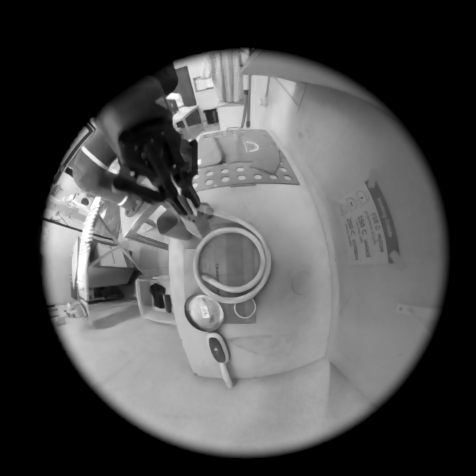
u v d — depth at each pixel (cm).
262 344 24.0
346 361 13.4
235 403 11.7
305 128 19.9
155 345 33.0
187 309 24.7
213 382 19.7
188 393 12.8
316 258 28.1
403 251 6.0
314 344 23.5
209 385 18.1
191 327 24.5
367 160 8.2
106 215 122.3
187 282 26.2
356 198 15.2
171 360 26.5
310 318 25.3
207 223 16.3
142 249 110.0
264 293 26.5
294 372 21.3
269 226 29.4
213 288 26.2
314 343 23.6
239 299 23.5
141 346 27.7
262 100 28.0
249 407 10.3
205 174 32.1
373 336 9.1
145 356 22.5
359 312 15.6
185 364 26.4
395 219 6.9
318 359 22.2
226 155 33.5
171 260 27.5
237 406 10.7
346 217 20.0
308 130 19.3
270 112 33.7
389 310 7.4
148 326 49.7
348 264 20.6
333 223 25.9
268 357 23.1
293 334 24.5
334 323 24.3
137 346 26.3
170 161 7.2
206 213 24.6
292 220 29.8
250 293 24.3
